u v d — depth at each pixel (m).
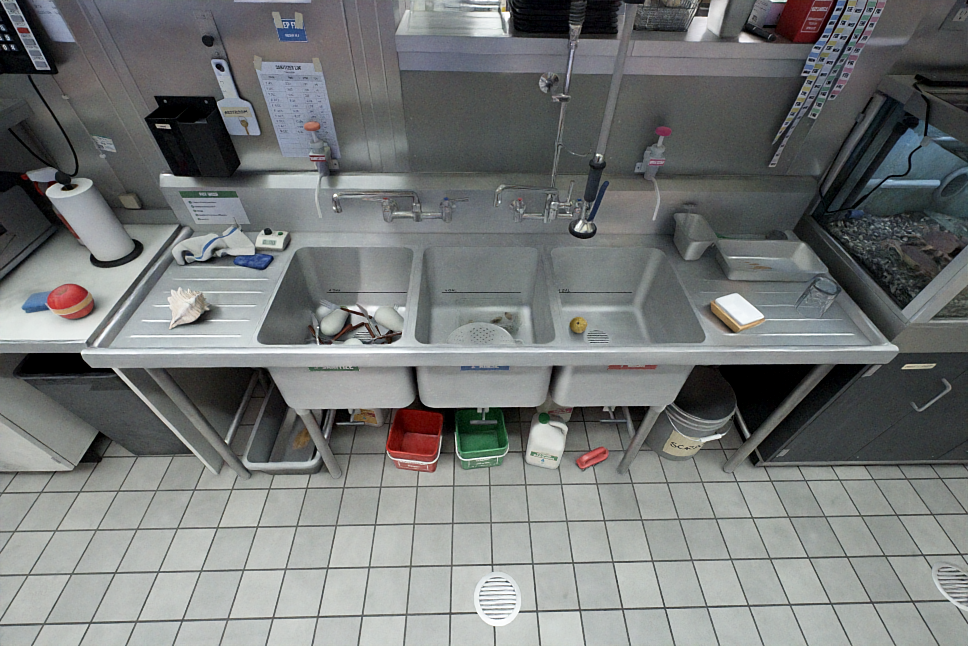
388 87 1.305
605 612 1.570
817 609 1.593
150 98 1.312
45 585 1.584
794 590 1.633
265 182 1.466
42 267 1.419
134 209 1.556
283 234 1.527
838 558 1.714
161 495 1.817
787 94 1.352
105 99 1.311
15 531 1.707
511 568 1.661
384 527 1.751
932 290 1.181
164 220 1.590
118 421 1.704
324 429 1.868
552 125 1.402
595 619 1.555
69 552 1.661
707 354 1.224
